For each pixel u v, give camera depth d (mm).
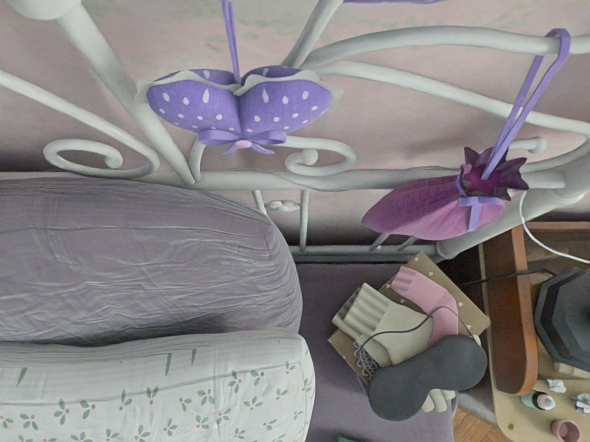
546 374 823
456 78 376
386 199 453
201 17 304
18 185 423
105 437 454
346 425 770
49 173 484
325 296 821
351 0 220
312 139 385
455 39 243
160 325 513
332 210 802
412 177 473
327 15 223
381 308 711
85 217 398
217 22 309
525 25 311
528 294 732
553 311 699
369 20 305
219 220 409
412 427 767
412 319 707
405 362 679
